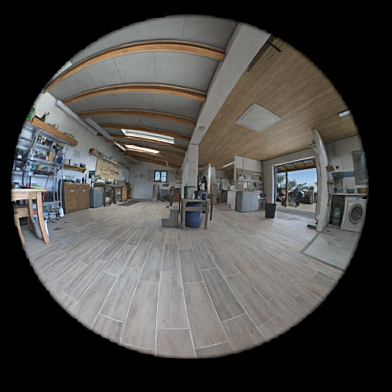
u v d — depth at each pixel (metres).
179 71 0.682
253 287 0.464
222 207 4.782
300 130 1.245
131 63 0.466
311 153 1.648
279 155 3.021
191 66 0.593
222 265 0.862
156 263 0.863
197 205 2.086
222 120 1.836
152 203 5.036
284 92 0.625
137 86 0.879
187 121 1.700
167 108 1.475
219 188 7.193
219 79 0.650
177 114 1.624
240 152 3.559
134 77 0.725
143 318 0.206
